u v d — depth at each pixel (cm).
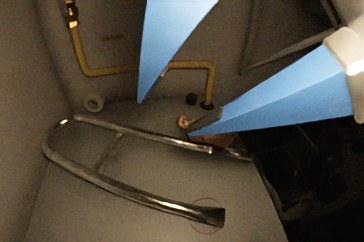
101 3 25.1
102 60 35.0
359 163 38.5
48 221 16.2
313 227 72.8
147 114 37.2
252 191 21.7
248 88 47.9
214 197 21.5
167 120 35.5
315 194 41.2
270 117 5.4
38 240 13.3
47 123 30.3
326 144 26.7
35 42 23.6
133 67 29.1
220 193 21.9
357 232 54.5
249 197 20.9
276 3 27.6
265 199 20.3
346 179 45.0
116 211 19.5
